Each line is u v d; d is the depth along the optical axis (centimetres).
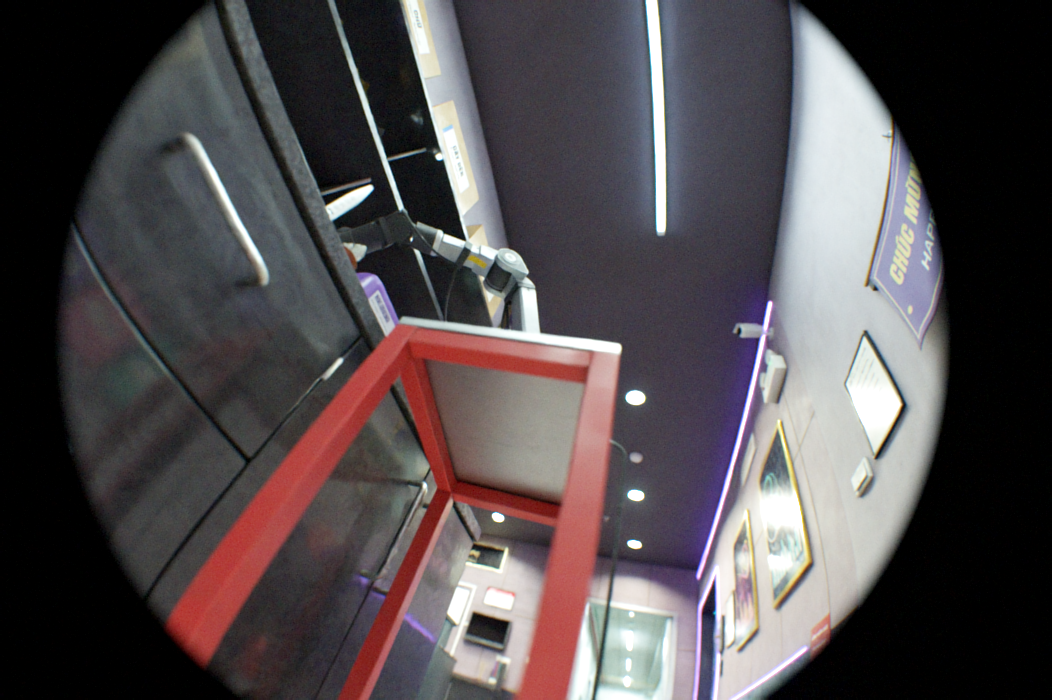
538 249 246.3
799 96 148.0
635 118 185.2
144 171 31.4
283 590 46.2
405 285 116.1
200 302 37.7
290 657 45.9
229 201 40.2
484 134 212.2
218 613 25.4
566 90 186.6
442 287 153.8
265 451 45.1
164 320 34.3
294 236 48.9
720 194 194.2
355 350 60.0
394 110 115.8
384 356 46.8
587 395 39.5
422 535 65.8
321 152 96.4
